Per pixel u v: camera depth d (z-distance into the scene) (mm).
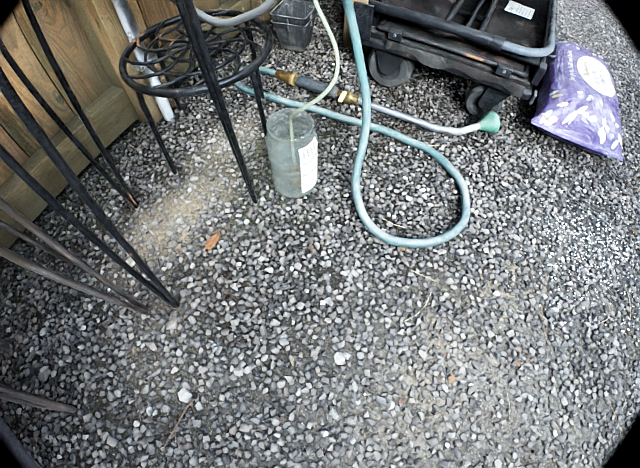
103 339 535
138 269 599
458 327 541
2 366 502
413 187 685
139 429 465
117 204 677
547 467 423
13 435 443
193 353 525
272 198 681
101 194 687
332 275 593
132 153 754
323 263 598
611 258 599
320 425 471
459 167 720
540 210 653
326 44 961
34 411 468
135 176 718
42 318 552
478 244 618
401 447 448
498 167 720
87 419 467
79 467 431
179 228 640
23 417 461
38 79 566
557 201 669
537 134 770
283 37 911
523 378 490
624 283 571
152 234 636
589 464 413
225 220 649
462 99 836
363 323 548
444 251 606
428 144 749
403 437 455
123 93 720
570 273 576
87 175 715
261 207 669
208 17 375
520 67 642
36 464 421
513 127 782
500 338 522
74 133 651
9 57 323
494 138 762
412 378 501
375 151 744
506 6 753
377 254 611
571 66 747
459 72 688
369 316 549
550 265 586
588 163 720
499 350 519
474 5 813
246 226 639
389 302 566
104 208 671
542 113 717
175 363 516
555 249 609
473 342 523
